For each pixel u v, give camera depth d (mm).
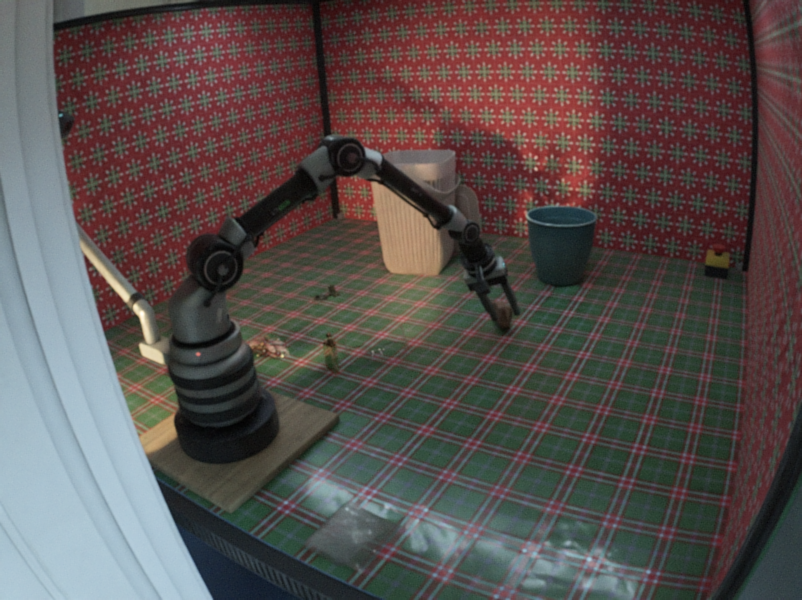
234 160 1683
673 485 738
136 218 1417
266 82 1734
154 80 1379
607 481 774
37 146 512
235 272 828
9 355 476
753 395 760
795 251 540
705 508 678
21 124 486
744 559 345
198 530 768
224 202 1677
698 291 1324
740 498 585
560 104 1557
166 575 721
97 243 1322
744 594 769
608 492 752
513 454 859
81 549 556
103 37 1206
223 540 728
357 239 1885
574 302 1333
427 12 1655
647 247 1571
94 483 624
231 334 850
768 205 931
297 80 1852
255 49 1665
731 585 363
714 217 1426
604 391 987
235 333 856
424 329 1271
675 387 967
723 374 979
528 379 1051
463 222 1060
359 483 827
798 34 427
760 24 883
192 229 1589
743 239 1396
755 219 1279
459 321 1293
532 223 1388
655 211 1520
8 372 475
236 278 832
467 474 828
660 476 762
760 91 1104
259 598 1327
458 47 1651
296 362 1176
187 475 830
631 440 851
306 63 1873
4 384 470
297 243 1897
